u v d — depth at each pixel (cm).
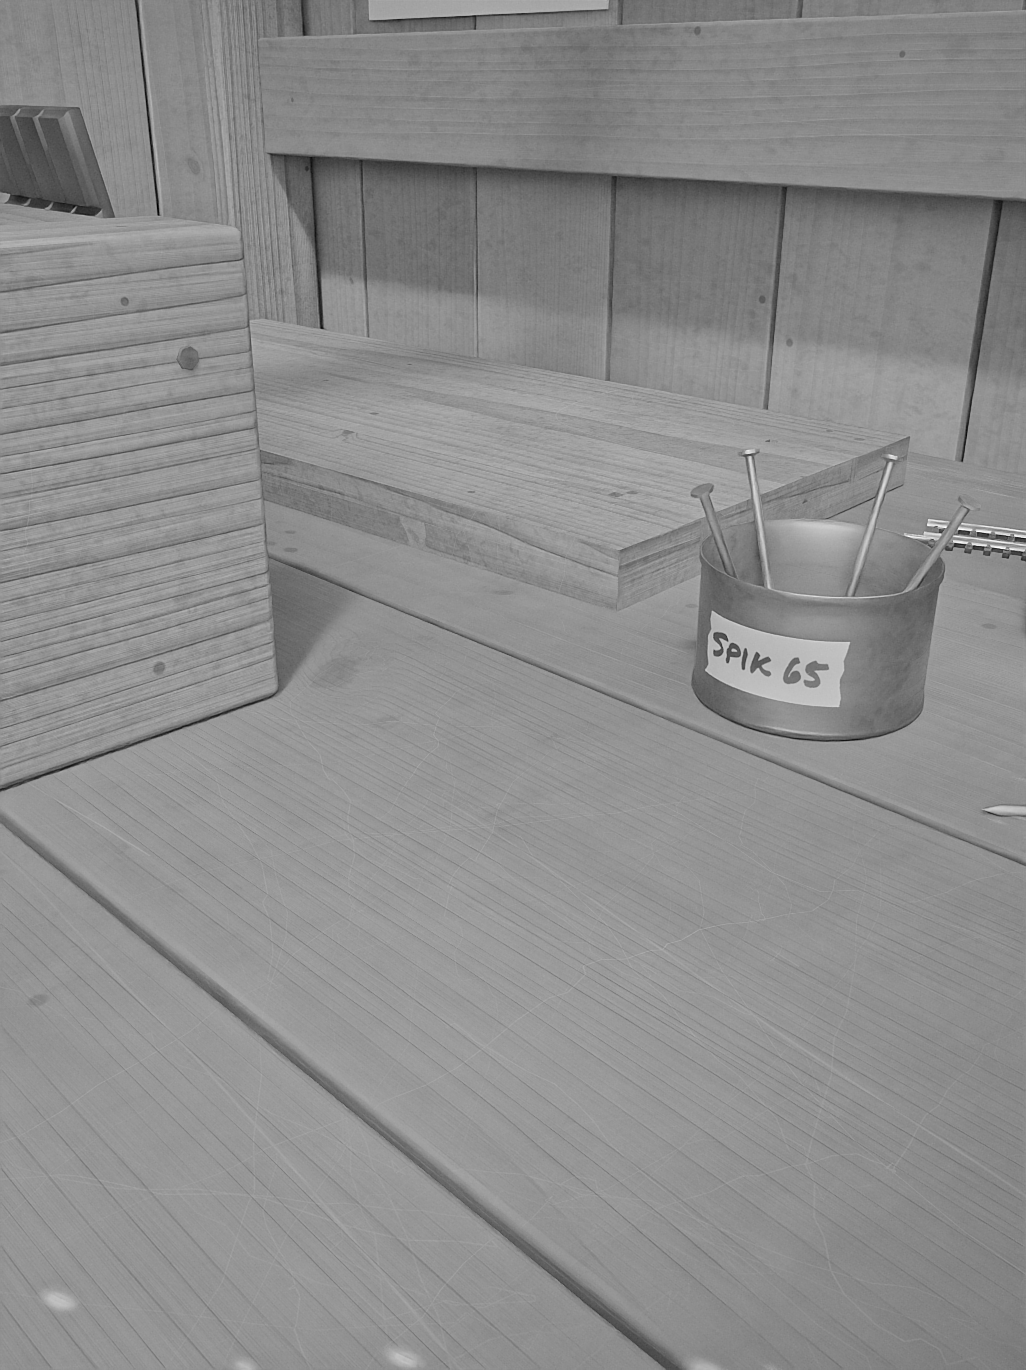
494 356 83.0
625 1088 22.9
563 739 35.2
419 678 38.7
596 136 66.5
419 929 27.2
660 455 53.7
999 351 59.5
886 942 26.9
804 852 30.0
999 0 55.0
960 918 27.7
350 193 88.5
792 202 64.7
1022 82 51.0
